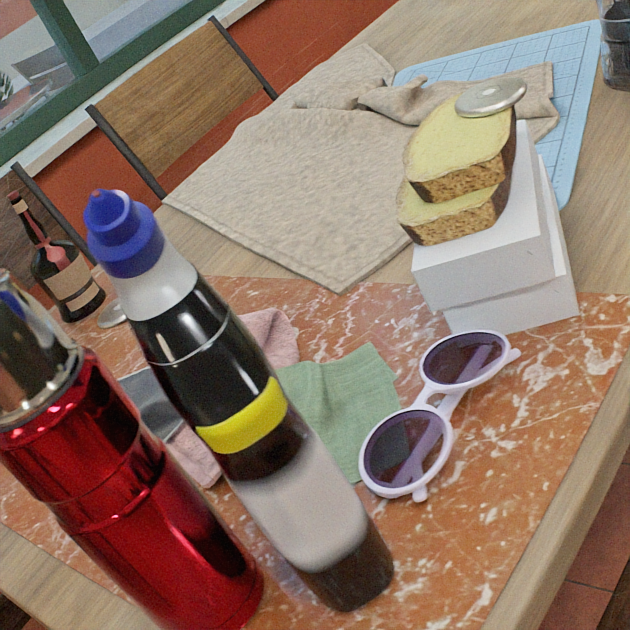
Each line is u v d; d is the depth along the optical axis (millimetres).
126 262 355
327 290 723
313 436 392
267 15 2120
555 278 528
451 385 514
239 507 545
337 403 580
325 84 1101
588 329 528
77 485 377
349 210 818
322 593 421
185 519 418
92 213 341
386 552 432
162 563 412
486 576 412
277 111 1110
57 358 369
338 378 605
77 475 375
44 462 368
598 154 701
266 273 804
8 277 360
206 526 432
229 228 925
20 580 584
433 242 550
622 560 1191
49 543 605
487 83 606
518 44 1000
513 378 525
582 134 740
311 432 393
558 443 463
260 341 659
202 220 983
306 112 1048
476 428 504
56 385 365
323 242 787
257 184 996
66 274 889
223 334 364
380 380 584
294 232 834
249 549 508
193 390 358
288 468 375
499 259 523
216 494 567
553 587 408
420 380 567
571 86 832
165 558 412
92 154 1774
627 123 722
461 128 576
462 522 449
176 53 1595
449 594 414
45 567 585
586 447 451
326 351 648
